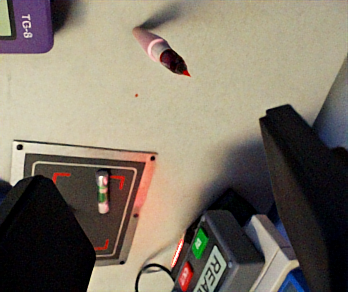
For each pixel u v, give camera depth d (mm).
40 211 70
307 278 61
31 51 229
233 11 316
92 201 367
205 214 318
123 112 329
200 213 446
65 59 283
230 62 344
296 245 64
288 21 343
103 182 343
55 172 332
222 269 280
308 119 429
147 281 482
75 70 291
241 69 353
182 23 304
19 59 269
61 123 311
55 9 260
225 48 333
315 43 370
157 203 409
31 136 307
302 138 54
